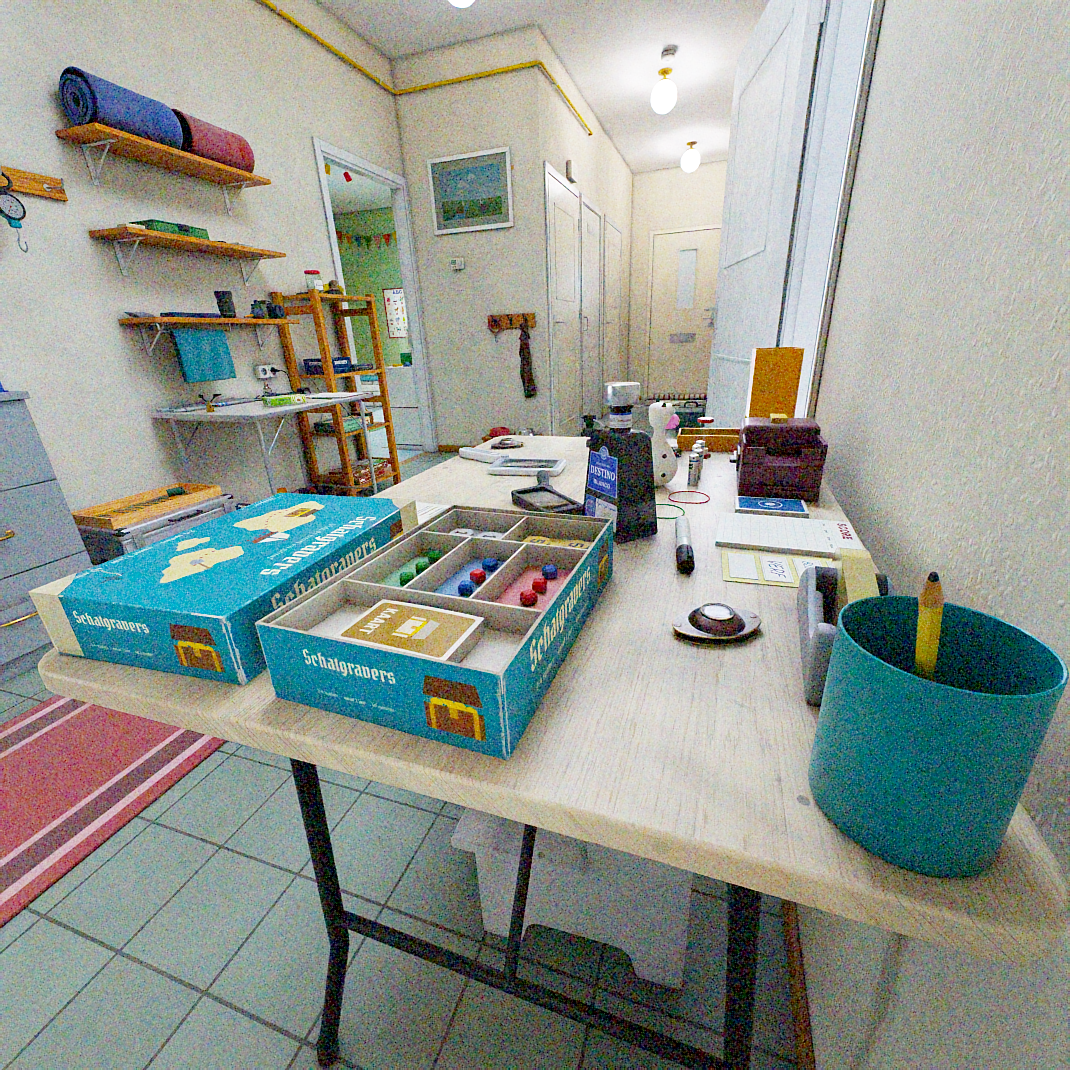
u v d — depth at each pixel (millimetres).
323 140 3161
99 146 2052
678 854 257
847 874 235
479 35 3425
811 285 1780
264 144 2782
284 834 1097
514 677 299
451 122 3692
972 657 257
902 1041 440
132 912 964
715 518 671
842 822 251
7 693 1596
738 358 2206
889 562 563
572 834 277
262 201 2796
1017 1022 298
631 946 809
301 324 3112
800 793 275
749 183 2075
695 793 277
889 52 788
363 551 508
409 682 309
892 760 223
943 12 574
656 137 5363
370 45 3481
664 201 6555
